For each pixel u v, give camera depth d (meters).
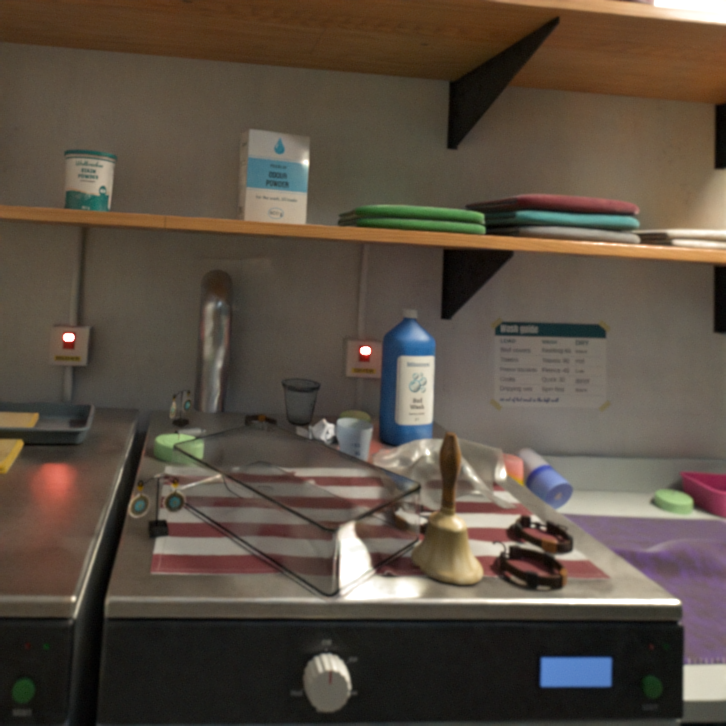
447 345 1.320
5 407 1.078
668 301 1.374
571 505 1.223
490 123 1.361
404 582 0.618
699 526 1.150
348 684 0.553
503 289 1.340
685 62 1.147
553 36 1.056
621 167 1.384
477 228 1.061
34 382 1.235
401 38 1.109
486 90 1.198
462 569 0.626
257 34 1.133
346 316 1.303
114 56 1.292
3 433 0.941
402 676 0.578
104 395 1.247
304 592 0.589
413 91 1.349
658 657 0.602
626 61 1.161
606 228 1.096
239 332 1.280
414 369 1.068
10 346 1.235
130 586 0.582
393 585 0.611
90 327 1.234
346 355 1.261
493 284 1.338
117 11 1.060
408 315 1.099
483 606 0.591
